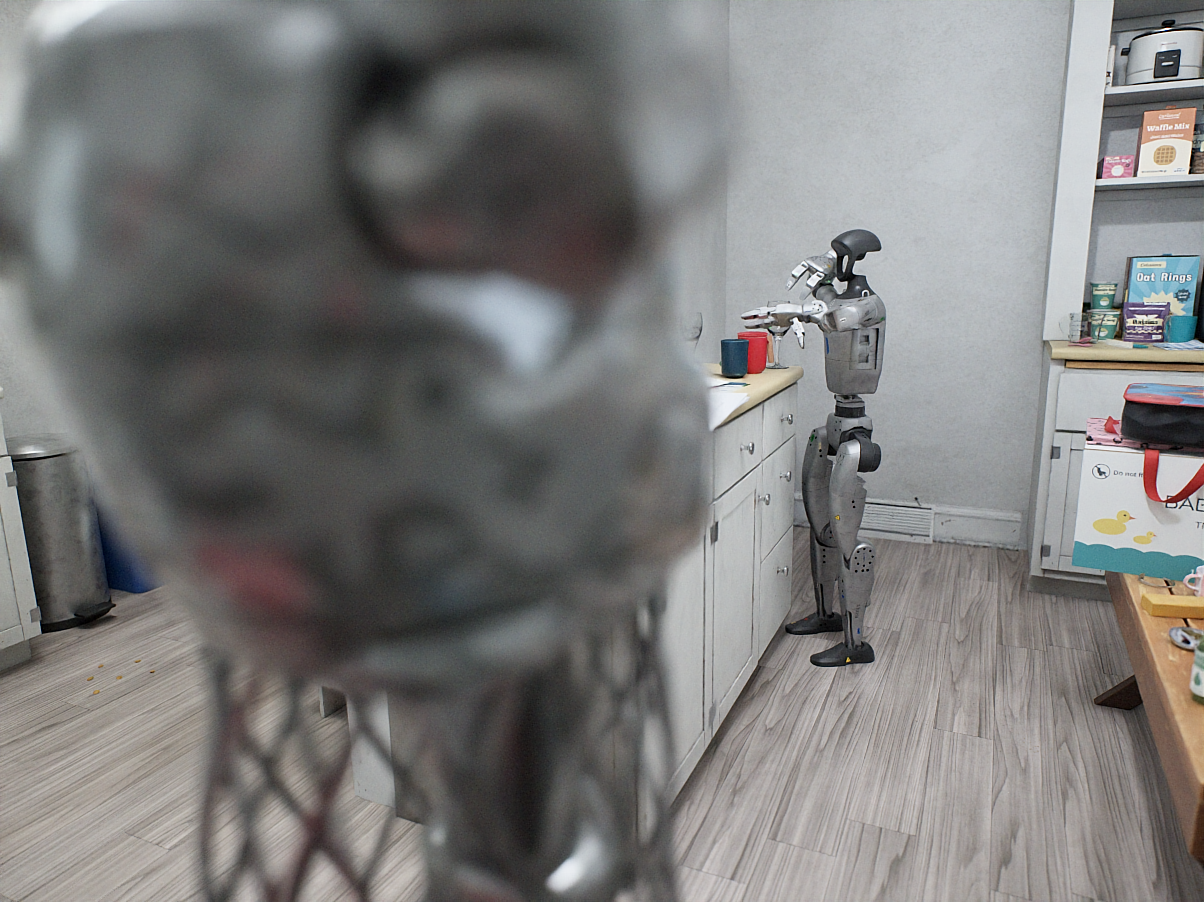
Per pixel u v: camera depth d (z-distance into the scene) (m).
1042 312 3.353
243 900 1.701
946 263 3.553
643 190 0.231
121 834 1.909
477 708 0.535
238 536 0.332
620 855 0.486
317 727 2.340
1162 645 1.671
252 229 0.278
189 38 0.280
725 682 2.146
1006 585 3.258
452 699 0.547
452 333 0.318
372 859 0.646
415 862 1.800
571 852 0.567
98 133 0.286
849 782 2.047
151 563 0.362
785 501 2.601
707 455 0.505
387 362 0.309
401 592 0.359
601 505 0.410
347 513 0.331
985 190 3.437
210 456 0.314
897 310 3.673
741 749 2.196
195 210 0.280
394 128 0.263
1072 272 3.083
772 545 2.486
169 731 2.334
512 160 0.234
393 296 0.293
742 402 1.896
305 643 0.364
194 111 0.275
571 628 0.430
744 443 2.119
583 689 0.454
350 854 0.396
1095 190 3.243
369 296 0.287
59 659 2.785
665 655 0.575
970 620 2.949
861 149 3.602
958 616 2.984
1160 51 2.880
